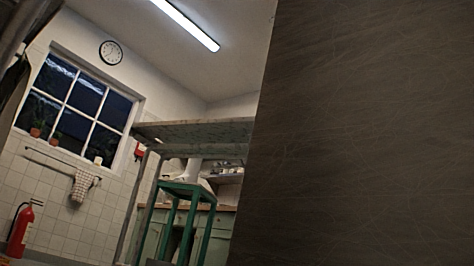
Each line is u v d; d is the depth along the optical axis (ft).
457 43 0.847
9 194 9.018
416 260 0.705
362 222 0.833
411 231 0.741
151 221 11.600
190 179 8.503
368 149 0.909
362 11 1.134
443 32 0.889
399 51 0.968
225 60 12.476
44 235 9.661
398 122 0.881
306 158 1.036
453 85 0.812
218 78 13.735
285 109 1.183
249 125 4.326
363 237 0.814
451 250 0.663
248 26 10.504
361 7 1.145
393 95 0.924
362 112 0.971
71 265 10.176
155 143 5.675
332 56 1.141
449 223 0.690
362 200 0.859
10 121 3.214
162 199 12.559
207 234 8.487
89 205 10.975
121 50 12.472
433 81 0.855
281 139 1.136
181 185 7.966
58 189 10.213
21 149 9.442
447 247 0.671
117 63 12.283
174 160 14.056
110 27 11.766
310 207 0.954
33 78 10.333
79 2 10.691
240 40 11.231
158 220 11.363
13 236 8.538
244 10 9.869
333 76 1.101
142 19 11.074
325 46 1.183
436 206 0.725
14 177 9.190
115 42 12.283
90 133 11.827
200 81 14.220
